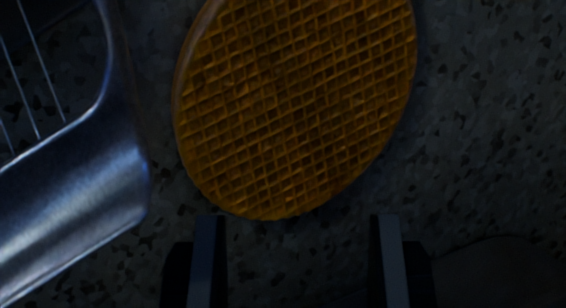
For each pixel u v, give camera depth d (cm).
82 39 25.6
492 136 33.6
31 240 17.7
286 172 29.9
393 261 21.0
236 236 31.4
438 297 33.3
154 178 28.9
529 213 36.6
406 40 28.9
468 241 36.0
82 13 25.2
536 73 32.8
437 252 35.7
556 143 35.1
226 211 30.7
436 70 31.0
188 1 26.2
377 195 32.9
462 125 32.7
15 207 17.6
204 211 30.3
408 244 22.1
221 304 21.4
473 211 35.2
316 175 30.3
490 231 36.2
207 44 26.3
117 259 30.0
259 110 28.2
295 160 29.7
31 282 17.2
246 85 27.5
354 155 30.5
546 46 32.3
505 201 35.7
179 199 29.7
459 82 31.6
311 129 29.3
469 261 34.7
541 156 35.2
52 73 25.7
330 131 29.6
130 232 29.6
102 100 17.4
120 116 17.6
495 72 32.0
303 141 29.5
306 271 33.5
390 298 20.2
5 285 17.4
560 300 31.3
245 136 28.4
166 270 21.5
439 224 34.9
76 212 17.7
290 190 30.3
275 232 31.9
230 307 33.0
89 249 17.3
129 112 17.6
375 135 30.5
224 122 27.9
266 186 29.8
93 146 17.6
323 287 34.2
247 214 30.1
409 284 21.1
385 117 30.2
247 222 31.2
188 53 26.3
